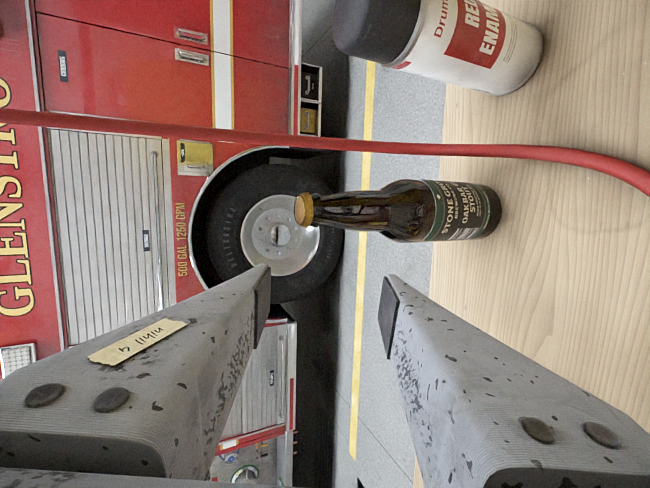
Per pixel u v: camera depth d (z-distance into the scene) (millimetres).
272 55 2014
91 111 1650
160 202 1855
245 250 2182
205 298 84
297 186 2247
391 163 1928
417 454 71
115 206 1768
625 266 250
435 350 69
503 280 344
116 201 1766
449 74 286
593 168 257
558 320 296
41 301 1675
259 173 2112
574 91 277
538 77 304
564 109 285
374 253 2131
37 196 1605
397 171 1879
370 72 2091
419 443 70
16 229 1587
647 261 238
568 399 56
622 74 247
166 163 1839
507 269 340
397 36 239
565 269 289
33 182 1590
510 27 276
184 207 1916
